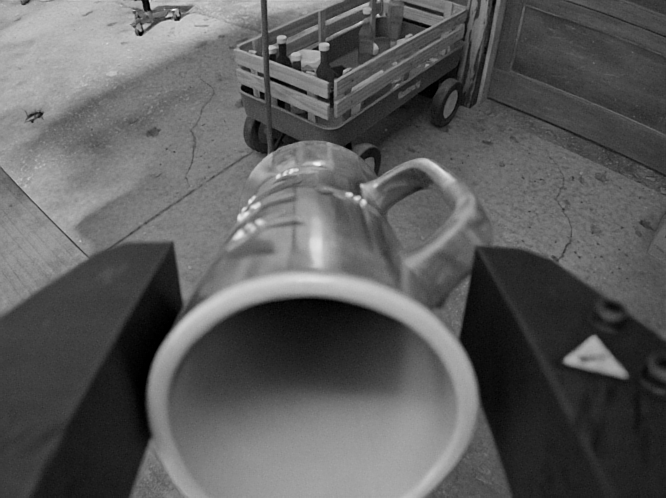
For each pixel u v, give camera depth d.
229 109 2.066
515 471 0.072
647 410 0.056
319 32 1.710
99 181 1.736
